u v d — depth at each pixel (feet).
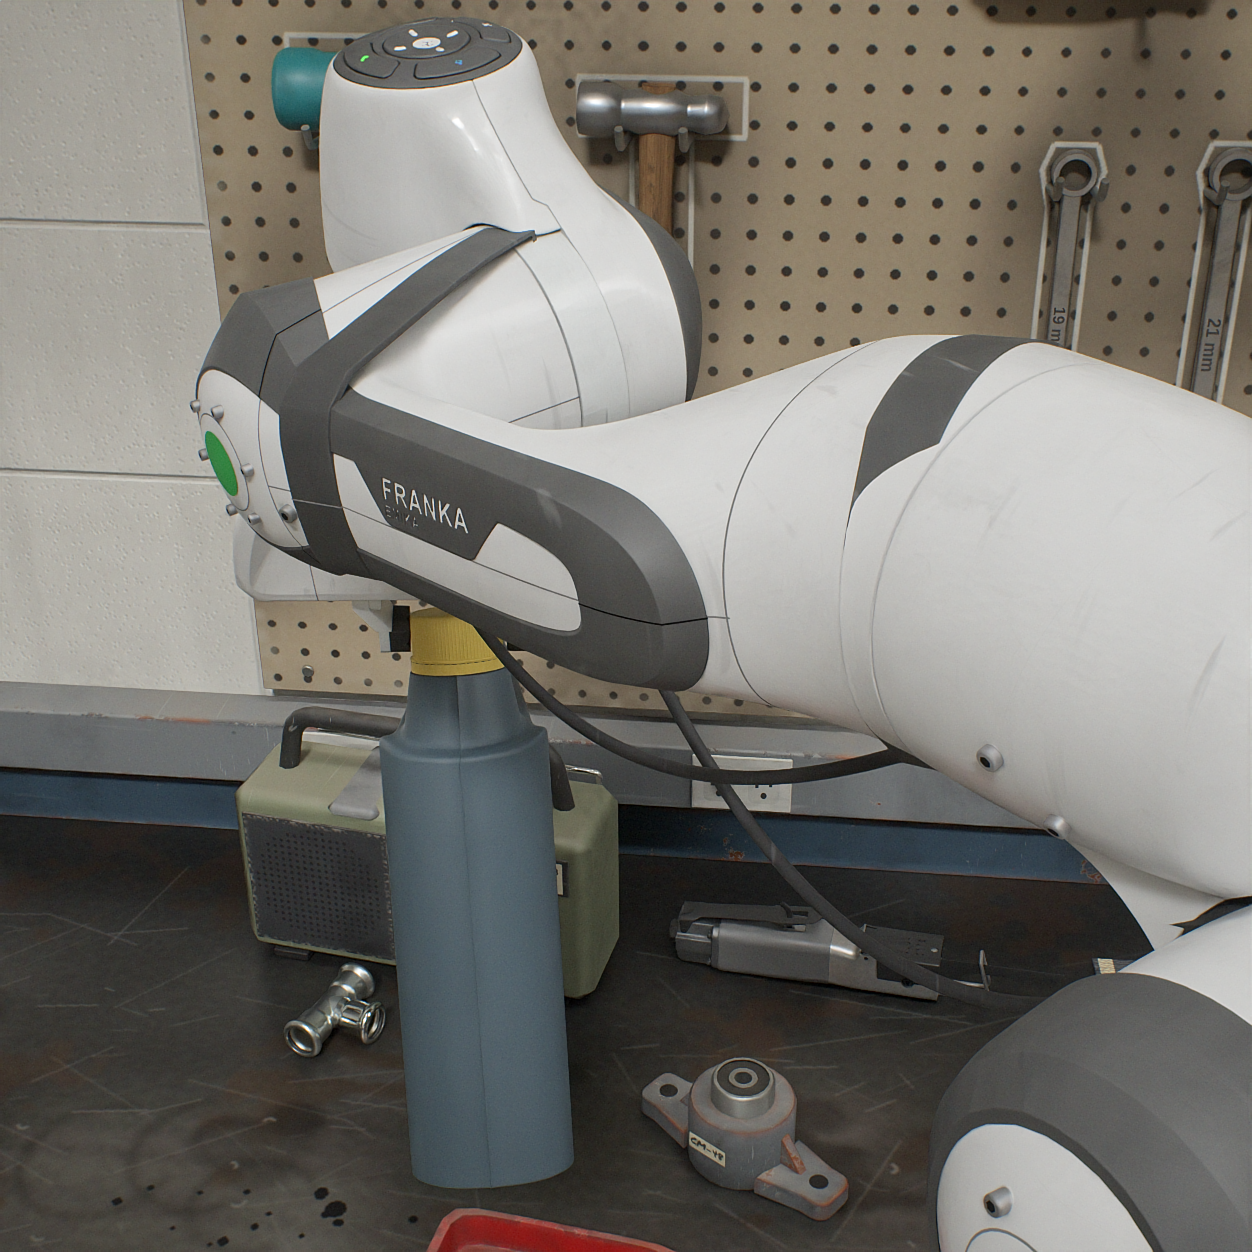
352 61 2.064
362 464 1.742
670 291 2.014
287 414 1.804
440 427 1.675
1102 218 3.952
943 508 1.311
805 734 4.672
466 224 2.072
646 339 2.000
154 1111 4.020
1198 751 1.148
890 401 1.387
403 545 1.744
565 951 4.217
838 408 1.432
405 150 2.049
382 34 2.116
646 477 1.490
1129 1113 1.024
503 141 2.021
